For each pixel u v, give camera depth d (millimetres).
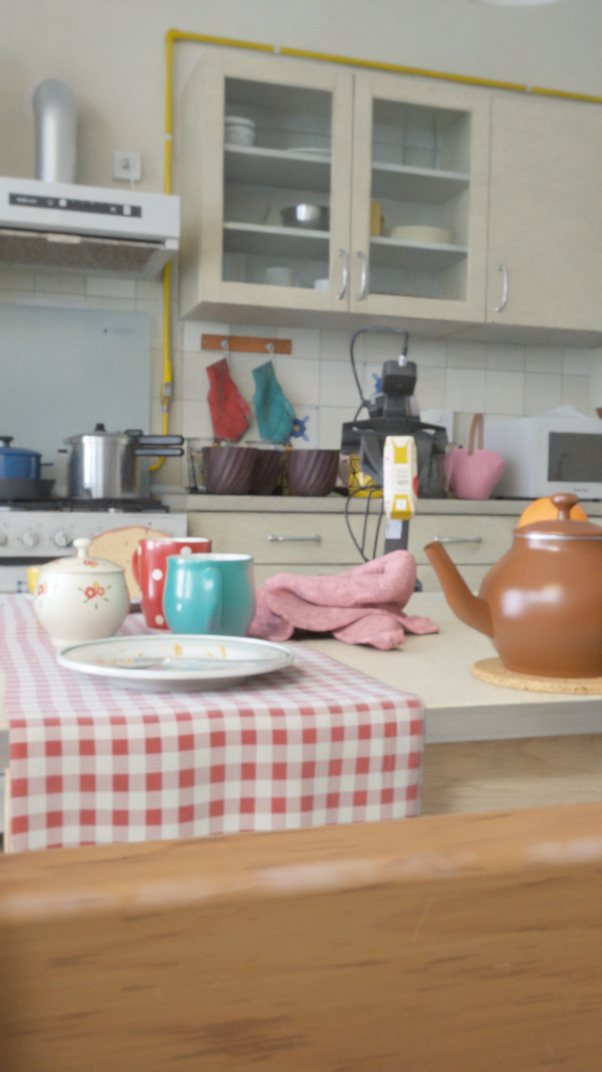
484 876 182
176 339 3233
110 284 3162
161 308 3213
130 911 163
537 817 198
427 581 2913
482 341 3556
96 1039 165
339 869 174
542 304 3247
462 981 184
